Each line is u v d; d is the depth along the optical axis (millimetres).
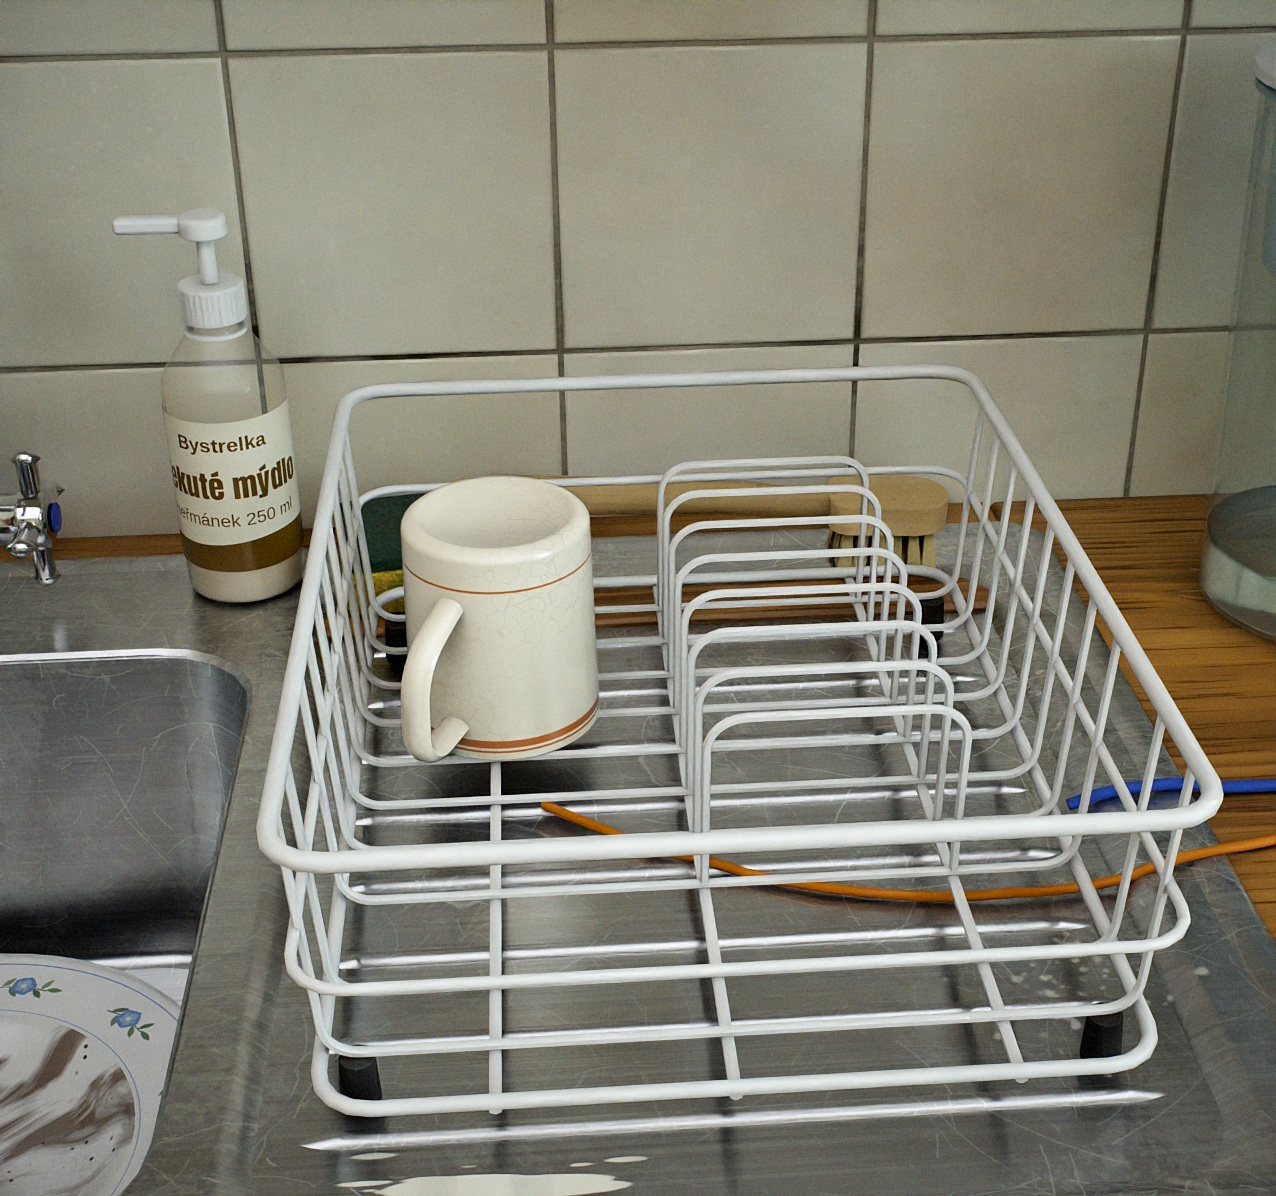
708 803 671
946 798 781
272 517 900
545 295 946
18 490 892
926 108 915
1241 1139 605
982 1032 656
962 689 857
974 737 778
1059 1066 605
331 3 871
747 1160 605
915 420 995
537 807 773
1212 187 946
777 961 572
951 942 700
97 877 928
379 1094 622
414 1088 635
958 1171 596
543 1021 663
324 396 963
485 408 973
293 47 879
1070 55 908
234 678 868
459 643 740
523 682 747
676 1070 641
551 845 541
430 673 720
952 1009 662
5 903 930
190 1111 617
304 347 949
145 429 965
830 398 985
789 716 652
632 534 987
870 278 955
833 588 733
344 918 678
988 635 825
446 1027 661
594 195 924
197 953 689
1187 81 919
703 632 904
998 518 1005
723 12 886
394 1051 615
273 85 887
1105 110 923
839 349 972
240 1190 592
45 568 904
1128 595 925
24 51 870
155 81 881
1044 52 907
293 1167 604
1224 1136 610
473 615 732
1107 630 895
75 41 870
